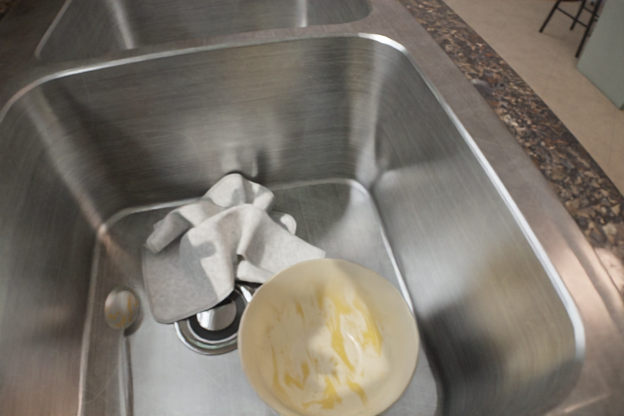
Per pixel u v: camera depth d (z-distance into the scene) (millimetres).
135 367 363
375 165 462
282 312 368
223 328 386
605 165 1592
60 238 371
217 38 360
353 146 469
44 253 338
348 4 479
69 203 400
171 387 352
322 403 329
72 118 369
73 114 367
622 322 184
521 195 239
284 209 481
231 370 363
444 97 302
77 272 393
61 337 338
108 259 437
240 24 691
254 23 695
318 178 507
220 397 348
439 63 333
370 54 379
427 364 367
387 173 433
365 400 320
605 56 1870
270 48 363
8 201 295
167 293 409
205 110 400
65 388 324
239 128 426
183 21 664
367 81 402
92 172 420
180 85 373
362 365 360
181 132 414
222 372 362
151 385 353
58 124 364
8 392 249
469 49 358
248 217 431
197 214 420
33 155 342
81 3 489
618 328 184
